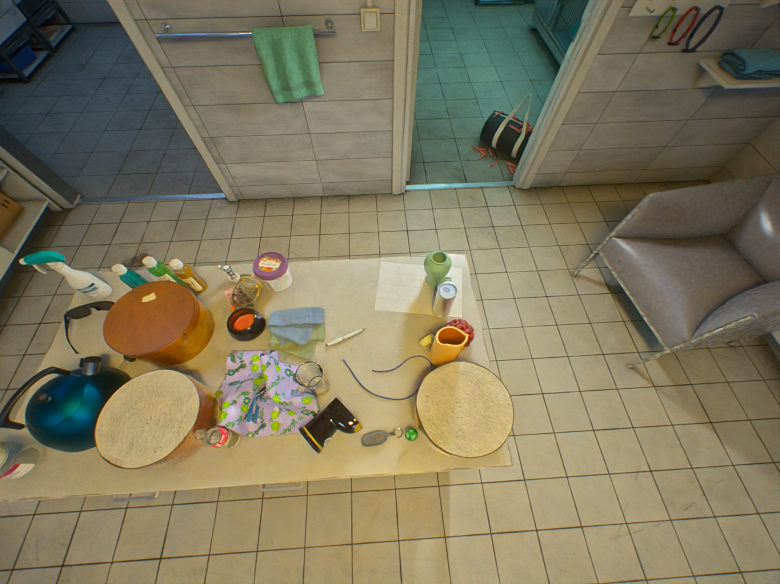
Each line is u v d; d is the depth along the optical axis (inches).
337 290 45.49
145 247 88.33
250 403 36.30
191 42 61.28
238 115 74.27
